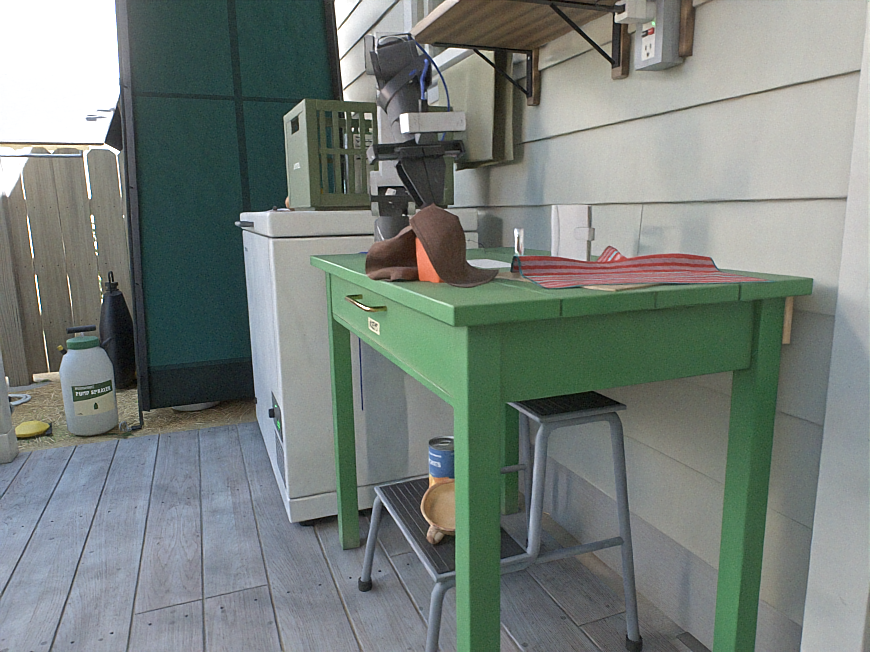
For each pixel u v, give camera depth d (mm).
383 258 933
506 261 1221
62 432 2492
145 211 2451
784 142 931
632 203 1272
